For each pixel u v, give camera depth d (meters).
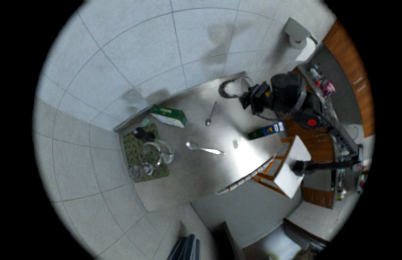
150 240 0.210
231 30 0.228
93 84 0.158
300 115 0.157
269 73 0.659
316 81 0.548
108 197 0.202
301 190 1.046
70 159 0.101
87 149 0.205
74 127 0.155
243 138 0.451
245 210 1.039
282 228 0.818
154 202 0.358
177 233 0.419
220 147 0.439
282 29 0.219
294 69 0.724
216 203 1.085
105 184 0.226
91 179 0.167
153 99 0.410
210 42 0.261
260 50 0.363
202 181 0.399
